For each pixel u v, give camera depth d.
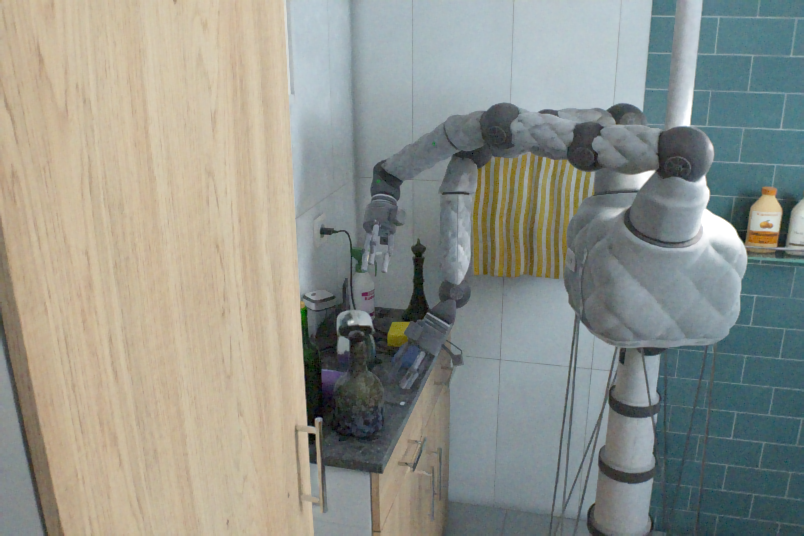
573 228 1.788
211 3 0.798
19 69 0.537
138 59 0.679
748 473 2.419
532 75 2.188
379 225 1.755
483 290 2.446
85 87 0.610
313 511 1.624
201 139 0.802
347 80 2.273
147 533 0.753
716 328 1.623
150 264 0.725
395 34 2.248
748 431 2.372
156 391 0.753
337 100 2.199
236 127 0.879
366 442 1.603
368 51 2.285
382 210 1.762
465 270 1.761
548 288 2.388
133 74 0.673
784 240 2.156
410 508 1.890
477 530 2.593
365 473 1.556
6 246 0.540
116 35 0.644
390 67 2.285
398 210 1.754
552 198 2.217
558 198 2.203
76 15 0.592
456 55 2.224
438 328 1.754
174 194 0.758
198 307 0.824
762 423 2.352
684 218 1.486
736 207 2.161
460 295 1.750
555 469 2.595
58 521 0.621
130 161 0.680
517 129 1.567
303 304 1.526
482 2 2.156
